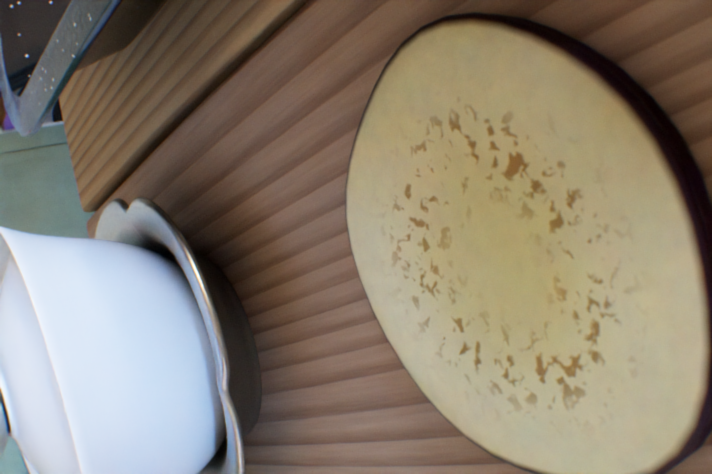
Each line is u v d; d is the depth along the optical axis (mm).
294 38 185
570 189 117
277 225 207
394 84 144
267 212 210
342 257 186
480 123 129
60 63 189
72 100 327
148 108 260
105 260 210
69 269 198
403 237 149
